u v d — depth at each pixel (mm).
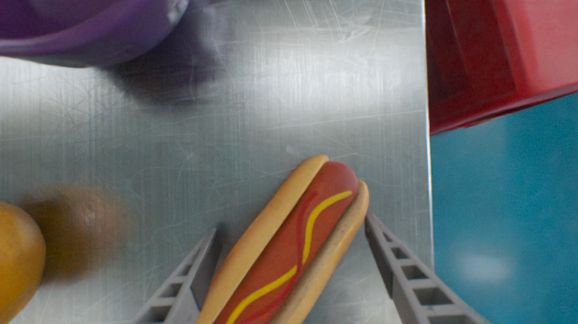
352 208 121
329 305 145
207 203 145
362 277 145
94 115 144
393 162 147
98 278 142
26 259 116
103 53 100
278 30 148
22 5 125
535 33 342
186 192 144
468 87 426
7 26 113
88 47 91
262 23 147
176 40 146
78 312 142
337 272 145
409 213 147
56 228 143
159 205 144
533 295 924
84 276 142
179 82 146
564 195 934
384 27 149
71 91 144
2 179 143
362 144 147
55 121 144
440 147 928
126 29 93
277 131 146
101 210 143
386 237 114
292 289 124
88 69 145
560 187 934
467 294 919
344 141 147
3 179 143
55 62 99
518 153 934
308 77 147
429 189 148
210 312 114
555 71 342
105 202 143
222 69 146
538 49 342
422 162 148
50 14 131
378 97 148
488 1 362
